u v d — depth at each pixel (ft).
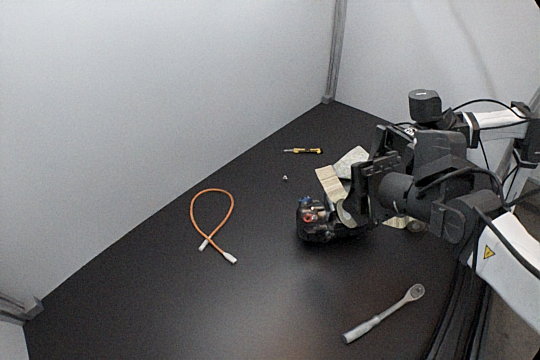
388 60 3.451
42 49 1.056
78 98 1.453
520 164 1.322
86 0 1.118
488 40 2.149
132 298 1.849
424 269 2.051
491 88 2.473
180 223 2.453
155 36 1.702
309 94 3.955
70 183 1.657
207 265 2.129
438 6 2.406
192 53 2.047
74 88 1.393
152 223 2.439
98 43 1.376
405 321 1.708
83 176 1.736
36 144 1.301
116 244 2.229
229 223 2.469
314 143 3.466
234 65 2.491
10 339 1.246
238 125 2.979
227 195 2.742
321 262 2.163
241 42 2.408
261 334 1.706
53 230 1.636
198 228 2.383
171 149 2.364
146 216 2.461
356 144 3.473
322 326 1.745
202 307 1.849
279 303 1.892
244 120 3.022
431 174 0.853
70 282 1.855
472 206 0.669
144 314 1.759
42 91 1.191
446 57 2.789
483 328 1.382
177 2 1.675
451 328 1.459
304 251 2.247
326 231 2.104
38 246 1.532
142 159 2.147
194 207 2.609
